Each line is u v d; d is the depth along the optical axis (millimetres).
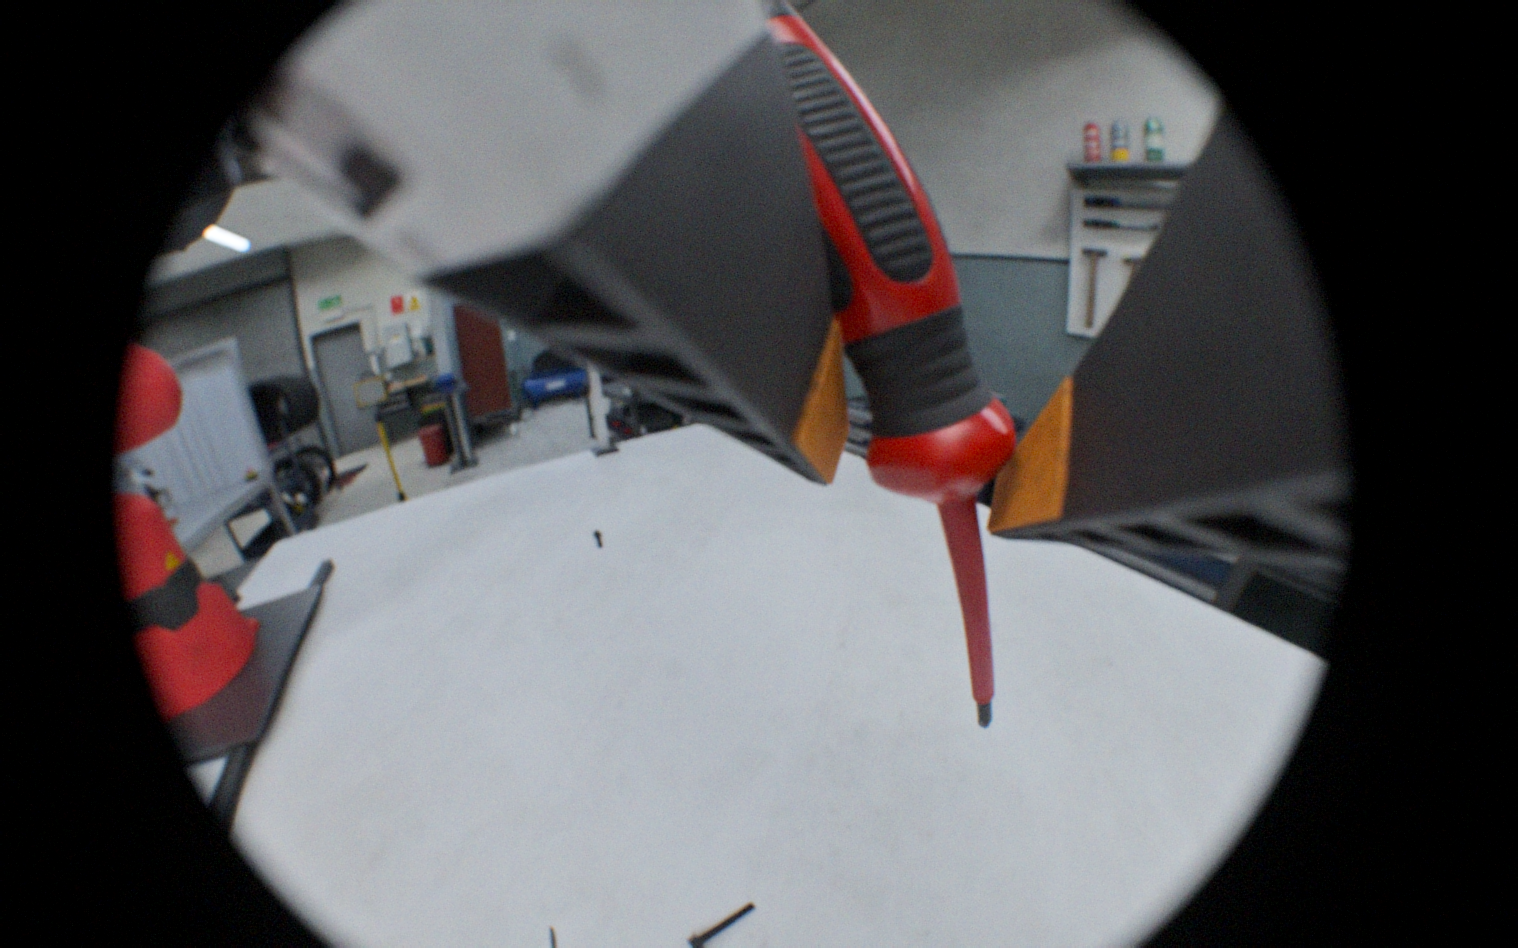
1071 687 253
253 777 130
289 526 1530
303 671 253
